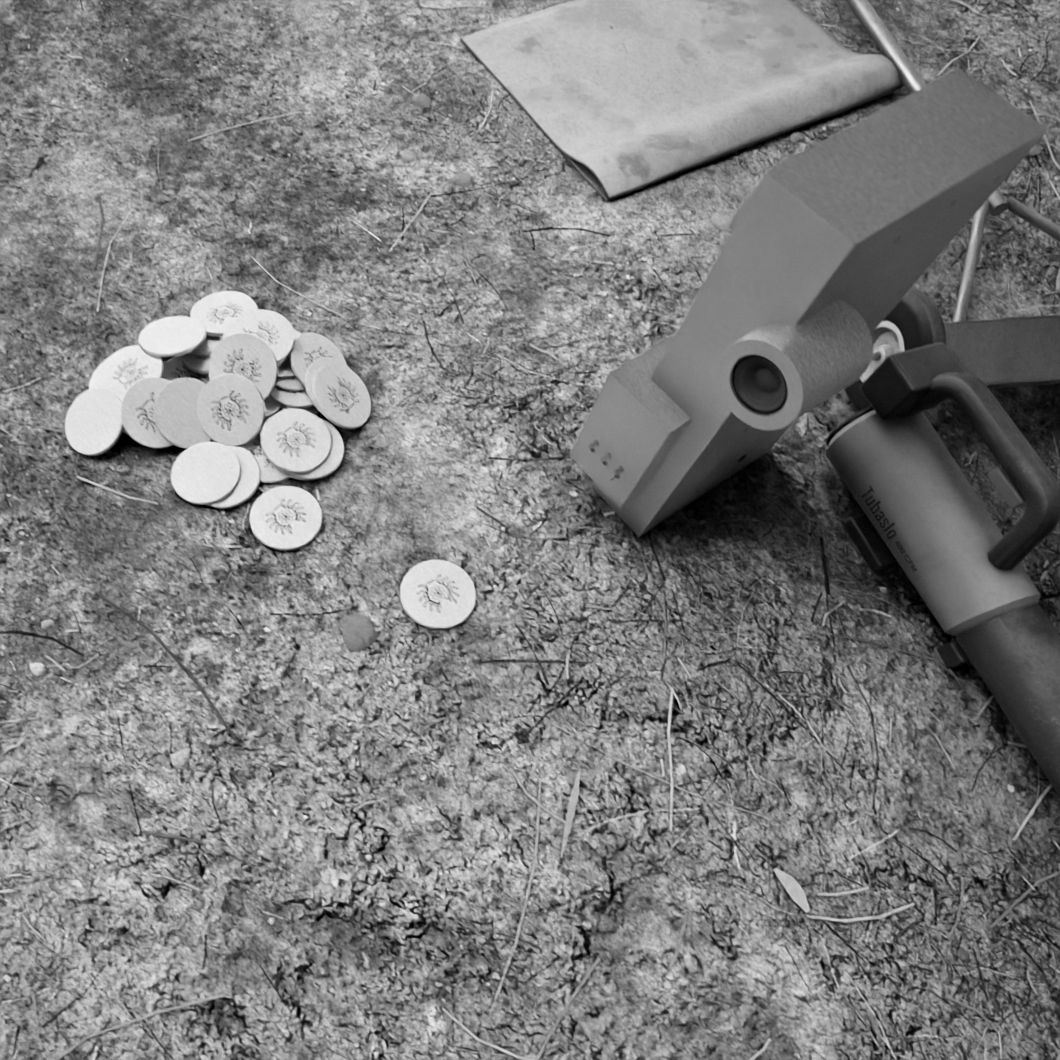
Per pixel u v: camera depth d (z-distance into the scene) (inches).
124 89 57.96
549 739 39.33
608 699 40.09
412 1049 34.22
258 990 35.15
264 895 36.66
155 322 47.47
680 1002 34.83
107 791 38.51
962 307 46.37
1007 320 42.31
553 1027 34.44
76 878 37.00
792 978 35.15
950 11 61.09
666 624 41.60
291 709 40.01
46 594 42.51
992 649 37.14
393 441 46.03
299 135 55.91
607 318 49.41
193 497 44.08
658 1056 34.04
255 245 51.93
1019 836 37.38
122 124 56.51
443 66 58.67
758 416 30.52
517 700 40.10
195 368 46.88
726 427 35.01
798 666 40.68
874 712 39.73
